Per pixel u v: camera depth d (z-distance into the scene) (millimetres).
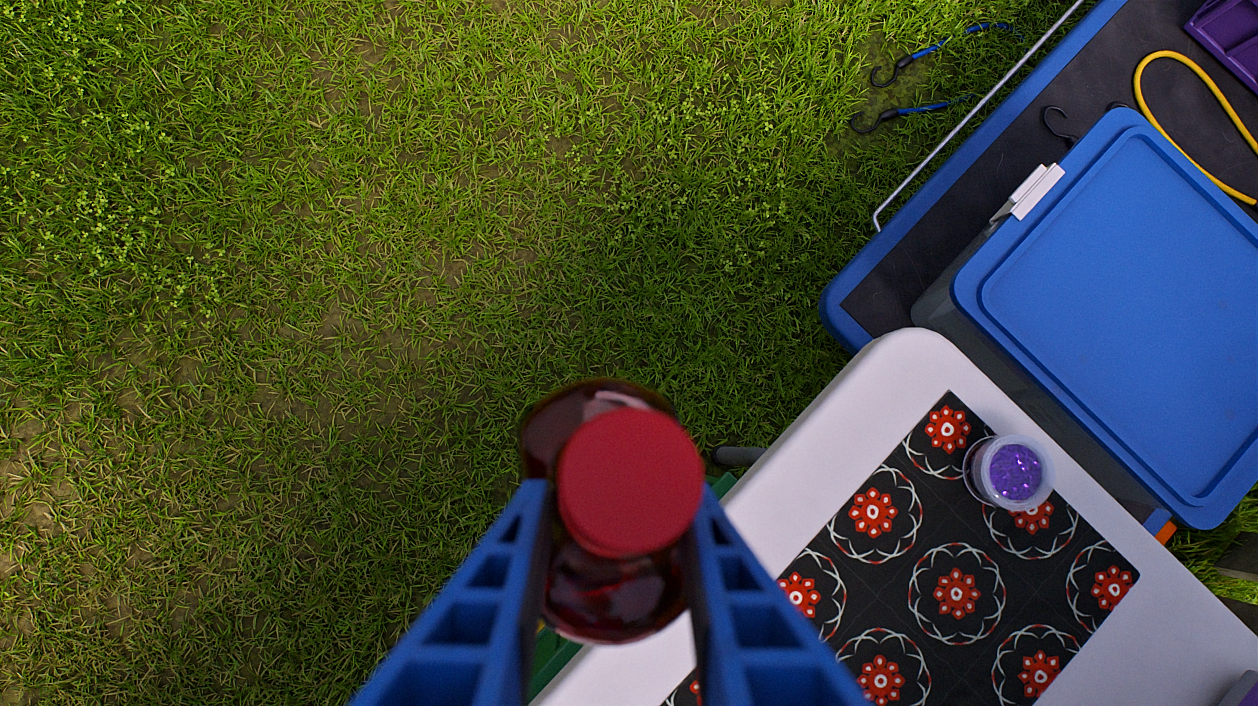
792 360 1263
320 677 1184
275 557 1185
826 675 100
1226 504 901
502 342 1248
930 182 1124
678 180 1292
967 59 1345
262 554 1196
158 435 1193
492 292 1259
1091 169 923
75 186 1209
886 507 535
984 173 1125
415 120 1270
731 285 1265
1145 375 910
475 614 116
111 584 1182
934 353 548
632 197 1265
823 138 1316
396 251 1249
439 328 1242
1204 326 921
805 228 1295
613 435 120
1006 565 536
